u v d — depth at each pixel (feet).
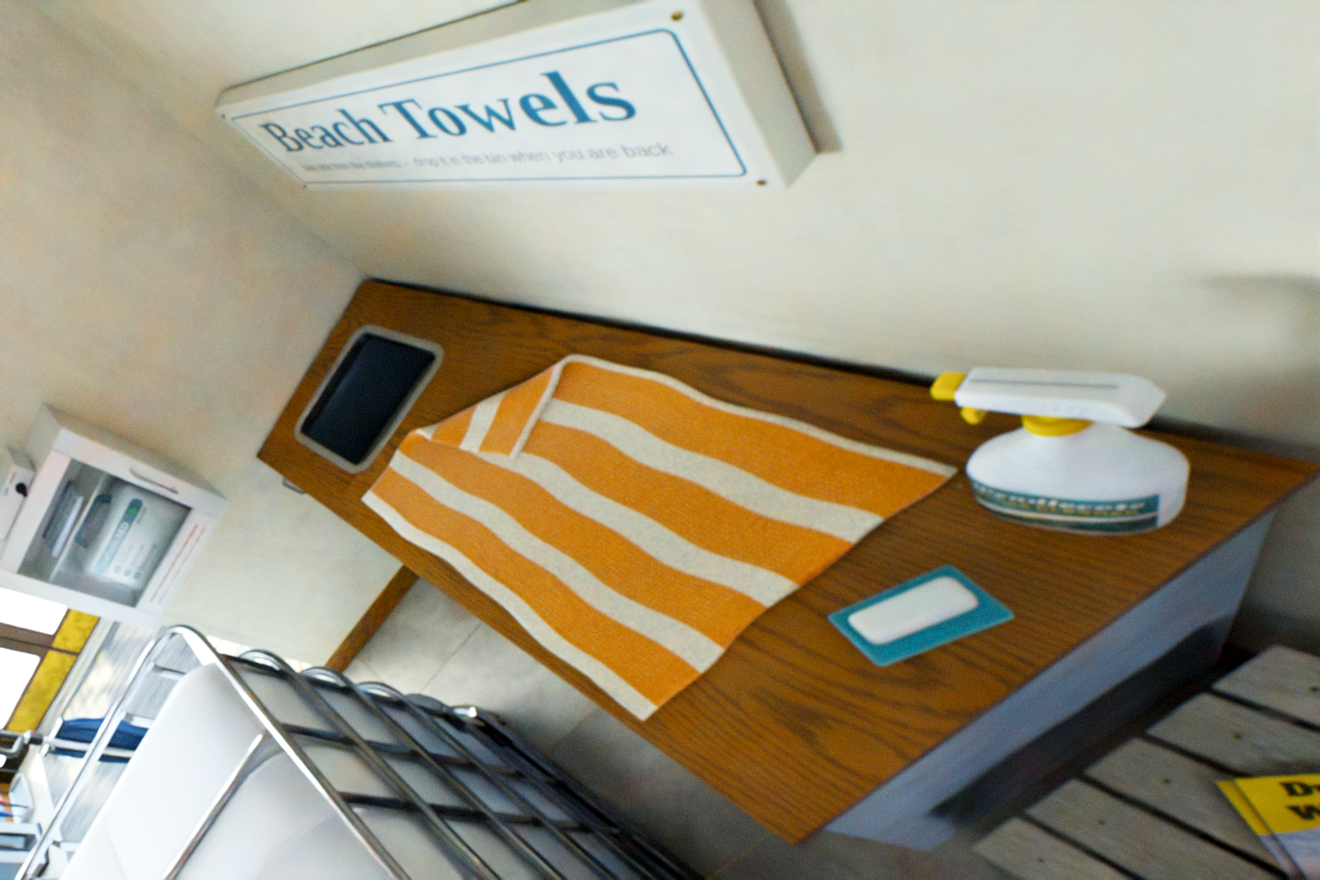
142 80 3.536
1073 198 1.346
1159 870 2.328
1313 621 2.359
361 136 2.551
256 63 2.672
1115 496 1.625
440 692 6.439
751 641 2.404
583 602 2.919
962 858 3.544
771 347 2.598
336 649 7.327
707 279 2.381
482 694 6.069
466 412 3.623
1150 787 2.382
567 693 5.446
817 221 1.803
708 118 1.529
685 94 1.498
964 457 2.072
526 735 5.643
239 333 4.745
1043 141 1.270
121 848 4.239
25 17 3.356
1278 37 0.950
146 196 4.023
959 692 1.964
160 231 4.167
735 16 1.312
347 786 3.221
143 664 4.398
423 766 3.979
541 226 2.676
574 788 4.898
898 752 2.037
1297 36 0.938
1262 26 0.948
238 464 5.421
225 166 4.066
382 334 4.450
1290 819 2.136
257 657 4.462
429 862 2.944
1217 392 1.618
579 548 2.993
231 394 5.017
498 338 3.659
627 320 3.091
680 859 4.556
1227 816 2.248
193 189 4.085
